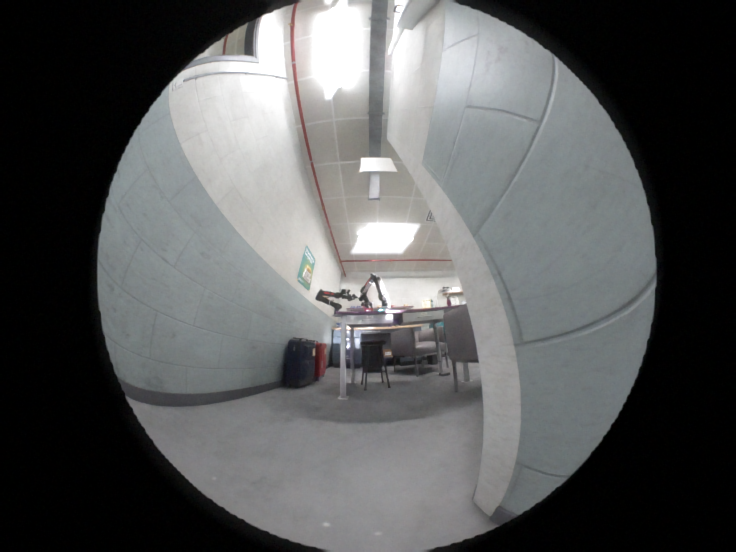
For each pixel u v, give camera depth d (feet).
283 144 3.206
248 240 2.650
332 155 4.949
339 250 11.078
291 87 2.010
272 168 3.060
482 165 0.612
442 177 1.133
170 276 0.766
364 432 1.489
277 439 0.903
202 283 1.415
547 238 0.324
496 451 0.259
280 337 3.794
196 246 1.266
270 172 3.023
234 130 1.267
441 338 6.704
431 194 1.433
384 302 4.105
